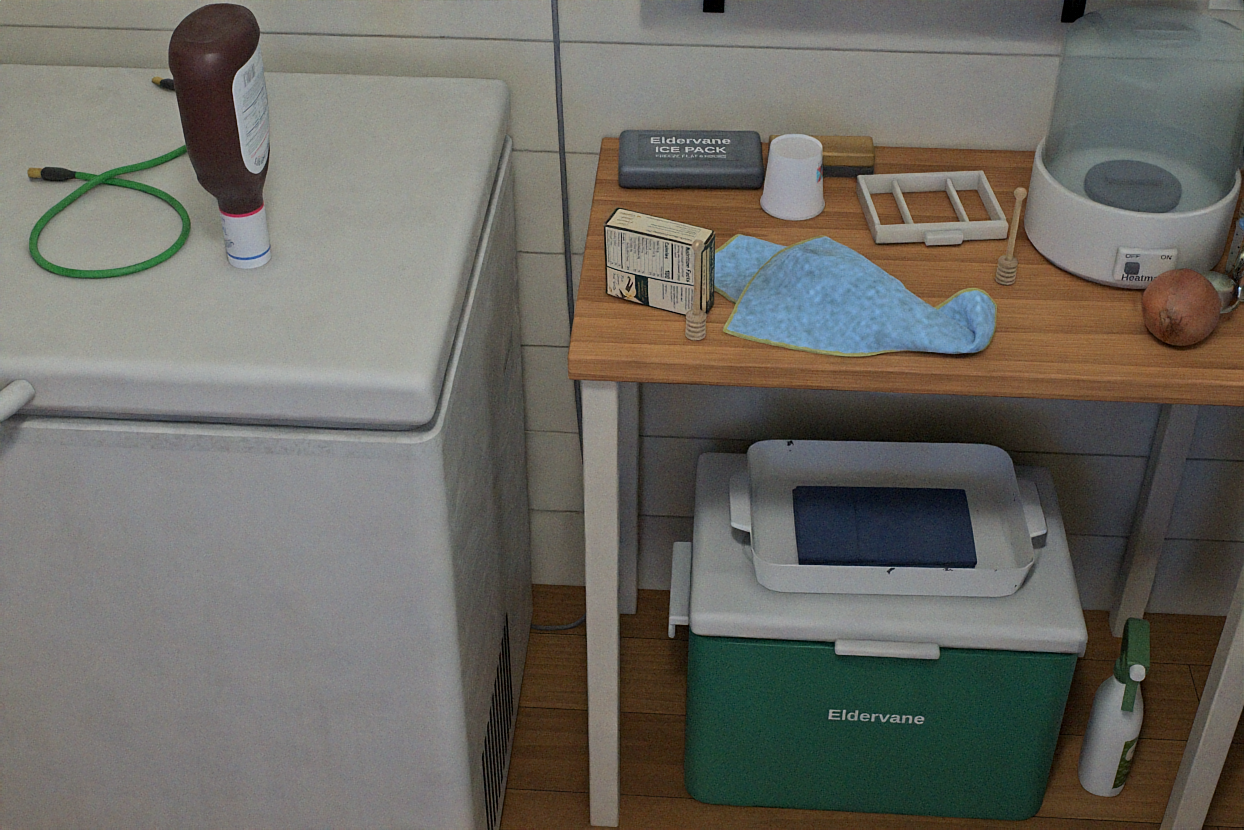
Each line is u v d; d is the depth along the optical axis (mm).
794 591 1931
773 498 2069
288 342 1447
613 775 2025
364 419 1436
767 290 1685
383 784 1744
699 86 1923
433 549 1535
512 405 1998
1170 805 2027
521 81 1934
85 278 1527
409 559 1540
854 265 1649
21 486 1516
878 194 1861
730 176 1854
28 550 1566
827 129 1946
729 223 1812
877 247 1773
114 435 1469
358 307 1490
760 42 1884
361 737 1700
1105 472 2235
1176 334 1596
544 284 2108
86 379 1428
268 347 1441
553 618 2379
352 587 1567
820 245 1747
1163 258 1663
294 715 1686
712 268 1649
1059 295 1701
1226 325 1658
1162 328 1595
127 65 1956
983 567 1970
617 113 1951
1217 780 1957
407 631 1599
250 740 1715
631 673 2295
